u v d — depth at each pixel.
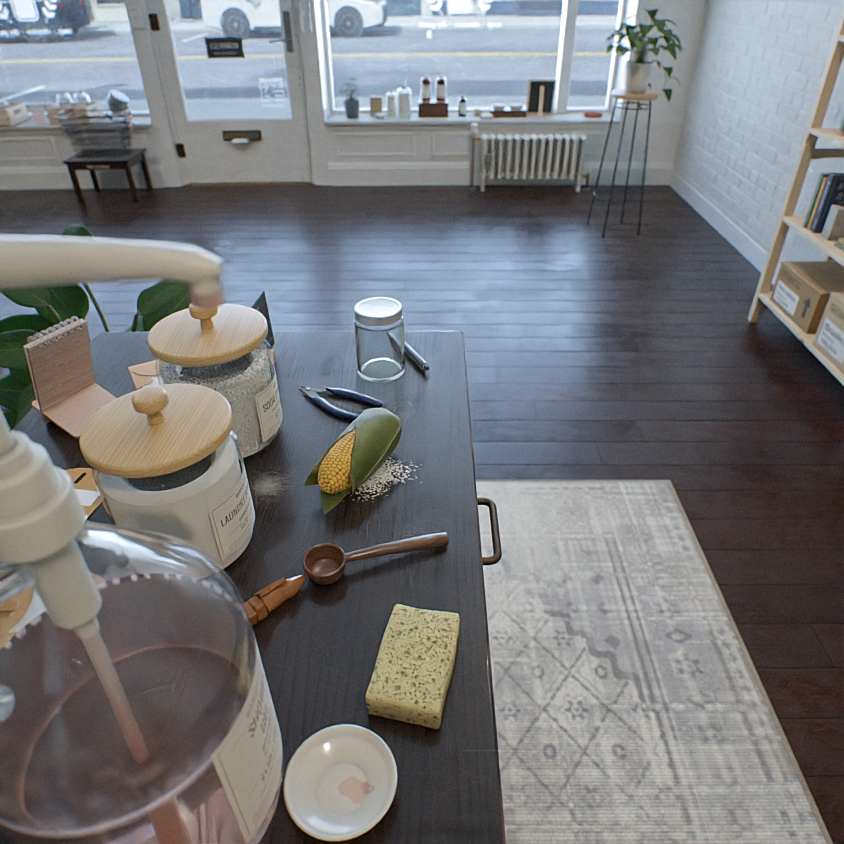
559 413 2.387
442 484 0.735
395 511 0.700
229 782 0.361
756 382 2.551
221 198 4.597
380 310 0.874
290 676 0.539
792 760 1.340
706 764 1.336
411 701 0.491
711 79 4.059
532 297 3.205
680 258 3.612
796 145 3.111
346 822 0.436
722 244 3.787
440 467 0.760
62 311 1.289
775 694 1.466
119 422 0.576
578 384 2.548
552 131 4.600
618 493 2.021
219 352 0.678
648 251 3.700
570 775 1.322
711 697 1.458
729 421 2.338
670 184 4.755
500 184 4.807
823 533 1.878
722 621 1.626
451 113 4.752
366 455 0.704
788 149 3.183
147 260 0.219
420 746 0.490
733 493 2.023
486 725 0.503
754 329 2.916
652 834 1.228
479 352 2.761
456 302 3.164
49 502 0.283
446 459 0.772
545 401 2.453
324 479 0.683
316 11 4.219
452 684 0.532
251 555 0.649
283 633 0.573
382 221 4.154
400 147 4.678
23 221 4.244
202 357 0.672
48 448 0.795
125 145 4.558
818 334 2.452
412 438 0.806
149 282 3.397
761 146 3.446
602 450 2.206
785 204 2.660
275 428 0.780
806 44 3.014
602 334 2.885
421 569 0.633
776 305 2.769
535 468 2.131
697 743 1.373
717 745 1.368
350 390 0.897
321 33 4.417
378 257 3.650
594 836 1.227
